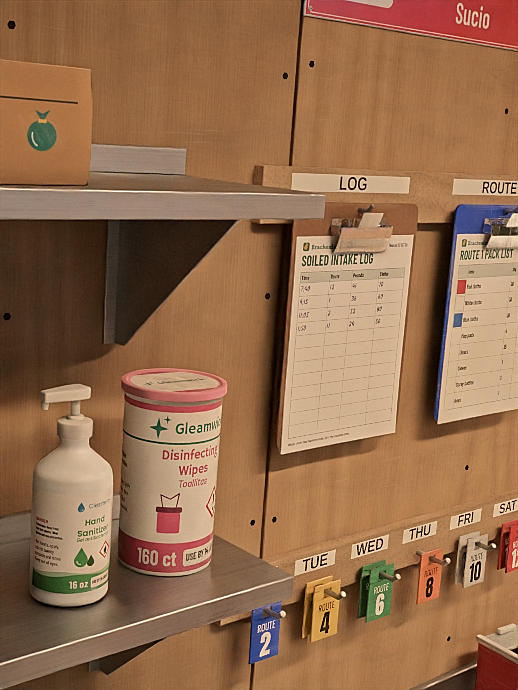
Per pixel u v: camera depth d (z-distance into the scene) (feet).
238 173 4.202
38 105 2.809
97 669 4.217
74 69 2.863
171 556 3.604
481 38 4.974
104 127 3.767
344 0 4.372
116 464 4.091
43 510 3.284
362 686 5.369
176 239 3.622
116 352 3.989
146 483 3.561
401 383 5.105
